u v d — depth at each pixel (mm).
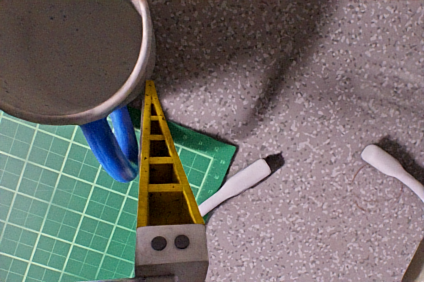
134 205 229
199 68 219
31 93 165
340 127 235
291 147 234
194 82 221
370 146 232
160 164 112
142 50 134
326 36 223
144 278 85
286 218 243
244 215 240
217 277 247
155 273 85
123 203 228
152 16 211
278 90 227
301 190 241
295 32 221
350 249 252
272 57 222
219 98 224
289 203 242
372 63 229
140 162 117
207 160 228
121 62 209
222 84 223
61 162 220
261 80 224
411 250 257
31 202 222
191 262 84
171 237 88
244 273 248
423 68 233
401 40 228
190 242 88
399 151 242
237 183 222
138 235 88
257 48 220
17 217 223
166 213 110
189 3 212
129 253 235
